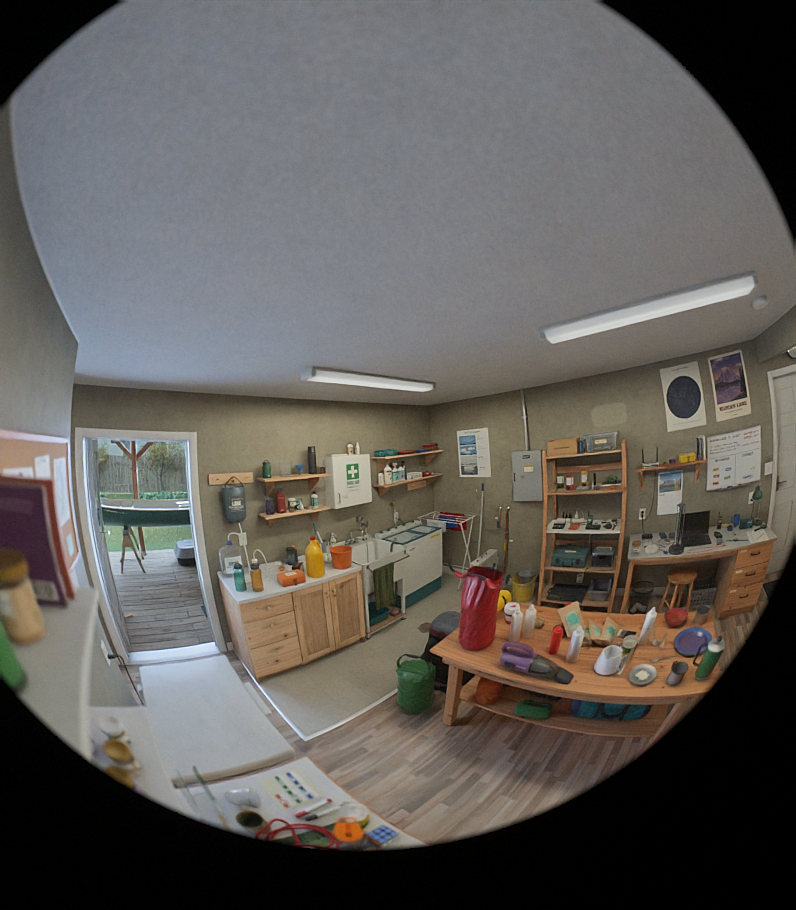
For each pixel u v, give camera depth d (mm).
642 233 484
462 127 332
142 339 1082
